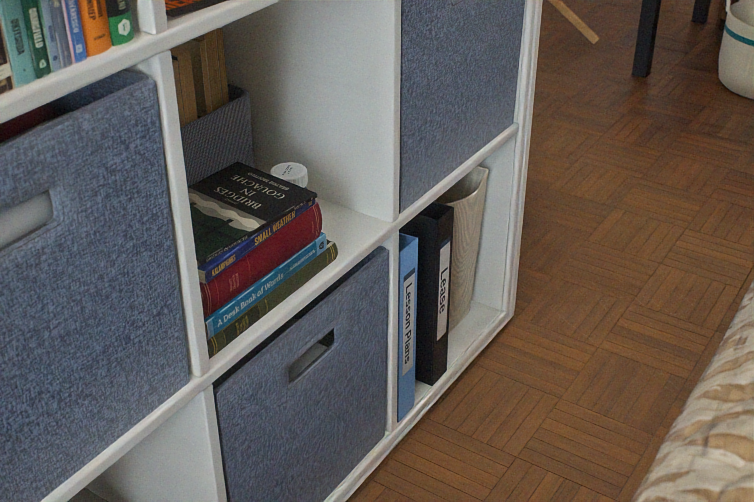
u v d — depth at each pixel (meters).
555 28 2.904
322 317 1.115
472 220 1.461
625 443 1.417
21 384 0.751
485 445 1.415
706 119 2.358
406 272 1.272
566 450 1.405
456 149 1.294
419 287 1.385
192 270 0.884
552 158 2.185
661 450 0.610
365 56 1.096
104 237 0.779
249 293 0.993
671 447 0.603
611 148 2.227
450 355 1.530
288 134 1.222
